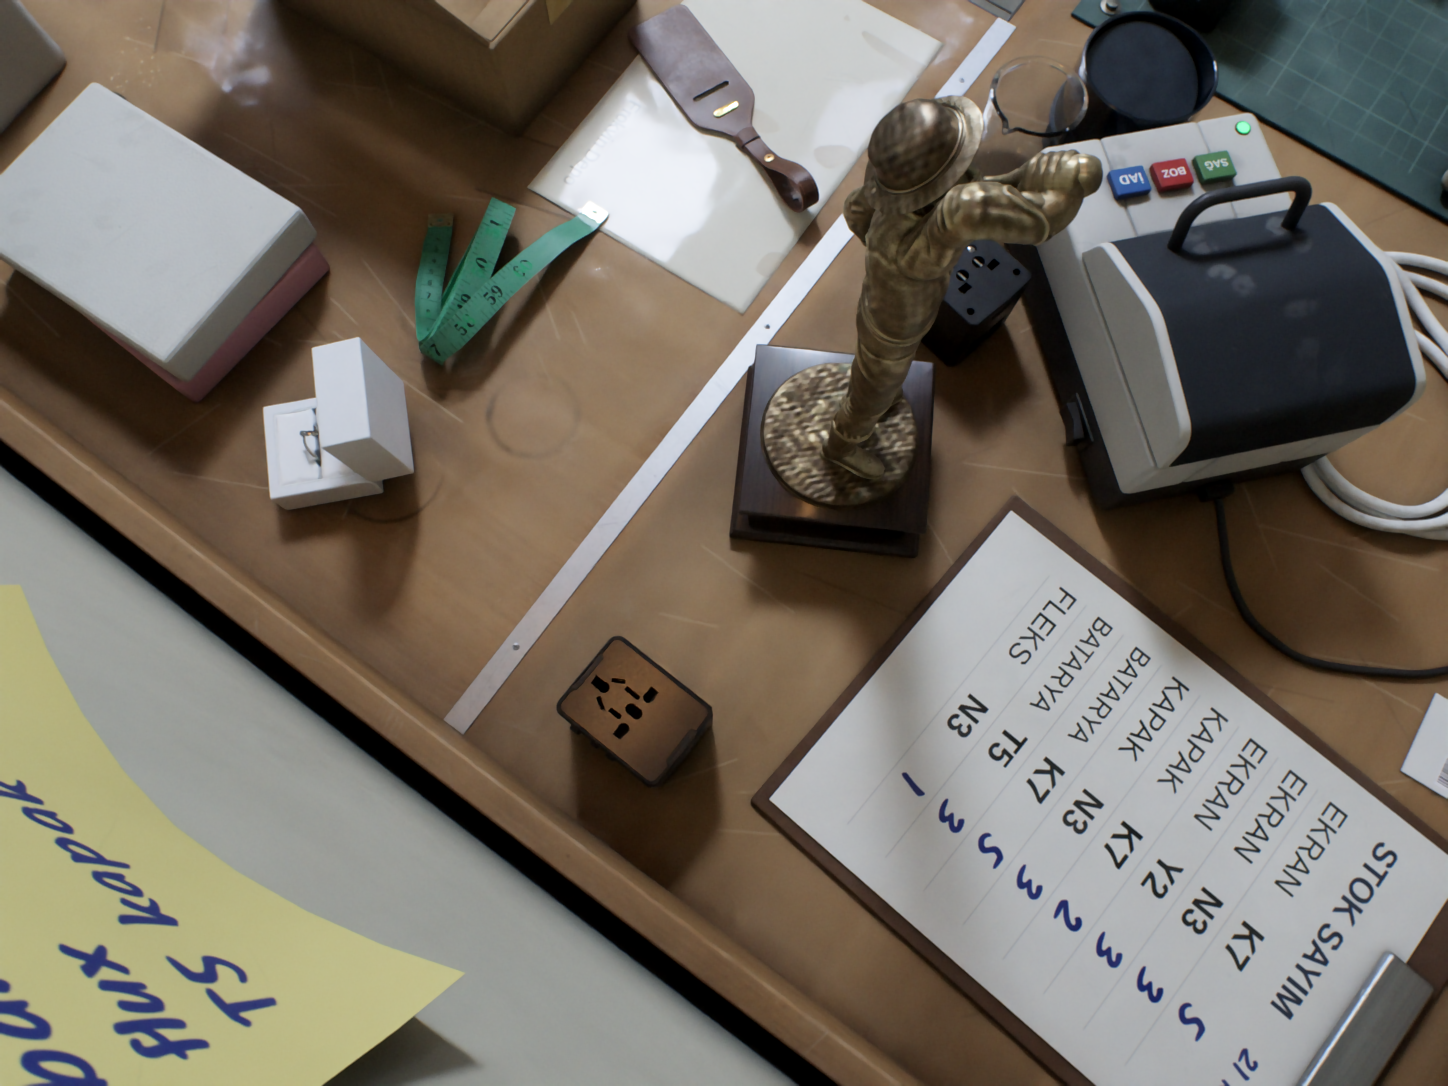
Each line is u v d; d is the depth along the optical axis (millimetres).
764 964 461
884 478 482
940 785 487
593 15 576
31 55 572
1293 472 534
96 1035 125
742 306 556
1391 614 515
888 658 502
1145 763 490
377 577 516
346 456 470
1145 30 530
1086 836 481
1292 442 456
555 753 494
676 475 531
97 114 524
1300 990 464
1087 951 468
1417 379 431
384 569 517
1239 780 488
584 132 585
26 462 538
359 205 572
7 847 152
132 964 146
